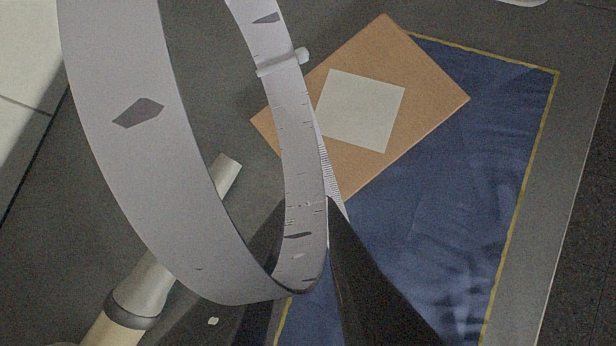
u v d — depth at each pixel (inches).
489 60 16.03
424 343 2.70
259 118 16.62
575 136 15.12
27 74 16.13
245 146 16.66
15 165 16.99
